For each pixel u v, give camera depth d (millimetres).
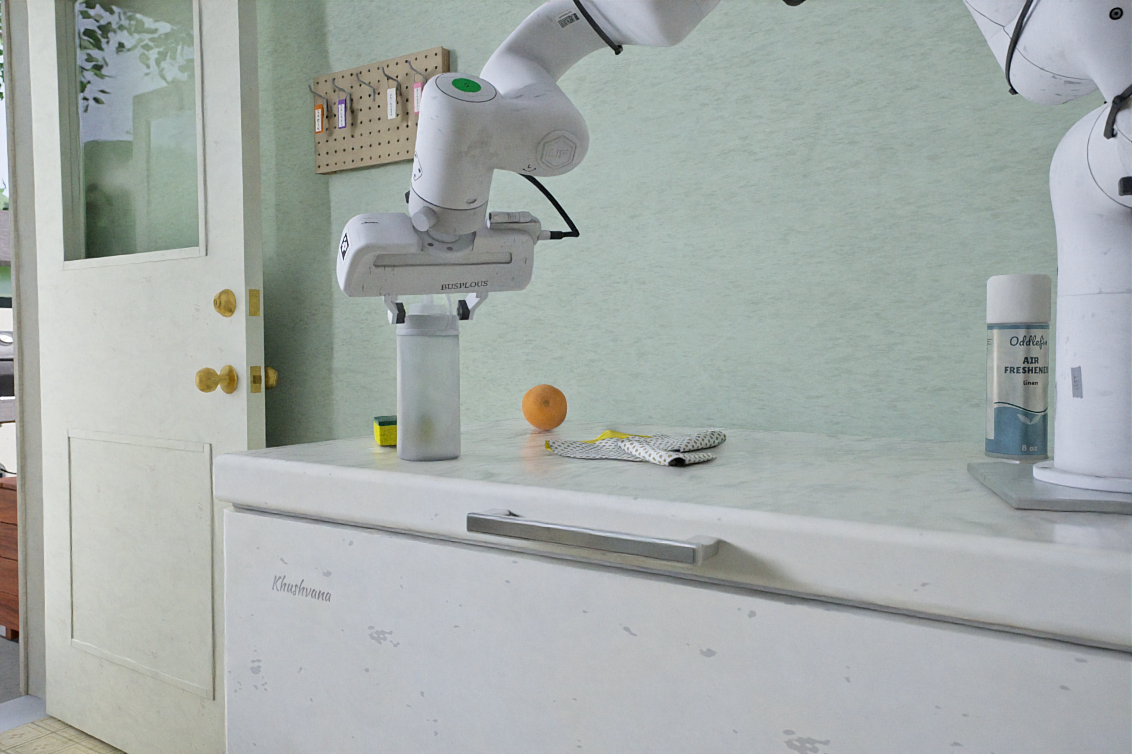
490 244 874
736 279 1365
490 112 754
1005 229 1157
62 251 2203
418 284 878
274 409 1993
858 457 957
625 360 1480
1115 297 684
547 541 697
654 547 643
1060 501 648
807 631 629
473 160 775
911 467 879
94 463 2156
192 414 1905
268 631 965
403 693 854
